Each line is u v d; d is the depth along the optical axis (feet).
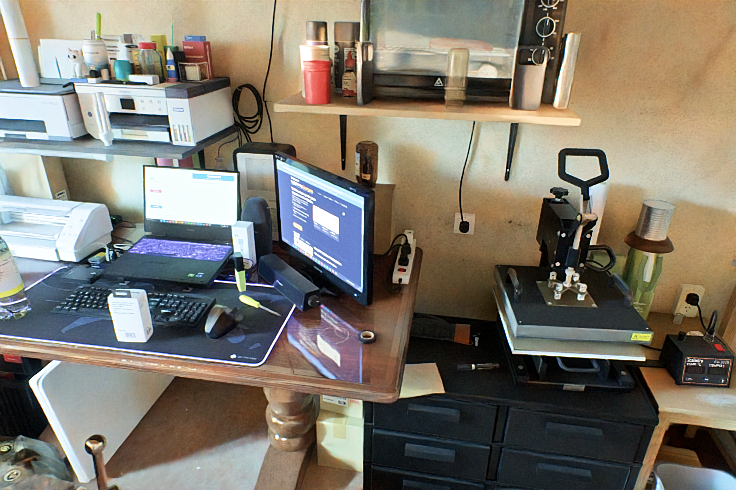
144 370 4.239
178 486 5.954
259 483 5.720
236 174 5.662
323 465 6.251
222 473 6.128
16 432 6.523
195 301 4.899
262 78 5.898
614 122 5.465
